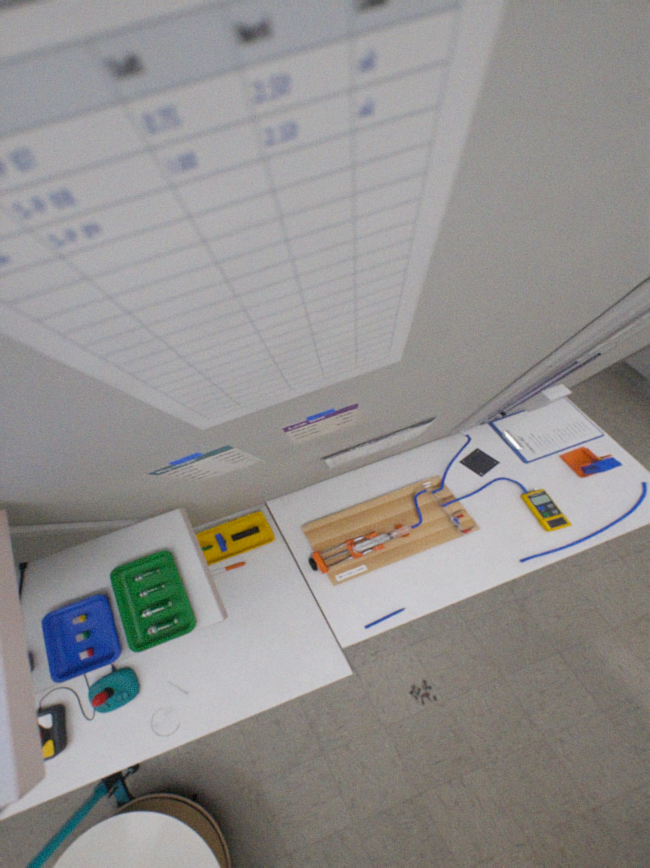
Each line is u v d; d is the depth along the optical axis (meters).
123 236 0.108
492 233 0.175
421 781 1.268
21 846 1.274
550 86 0.112
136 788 1.321
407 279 0.187
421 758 1.295
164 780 1.324
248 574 0.963
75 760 0.812
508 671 1.390
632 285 0.332
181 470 0.385
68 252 0.107
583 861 1.152
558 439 1.040
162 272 0.126
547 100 0.116
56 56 0.069
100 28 0.067
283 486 0.845
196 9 0.069
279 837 1.232
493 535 0.940
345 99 0.094
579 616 1.452
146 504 0.490
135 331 0.151
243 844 1.231
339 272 0.161
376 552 0.928
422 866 1.175
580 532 0.927
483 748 1.294
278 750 1.337
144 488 0.405
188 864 1.066
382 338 0.246
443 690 1.379
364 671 1.426
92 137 0.083
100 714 0.848
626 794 1.212
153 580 0.509
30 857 1.259
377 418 0.491
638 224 0.221
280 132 0.096
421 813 1.231
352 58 0.086
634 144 0.151
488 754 1.286
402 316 0.225
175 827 1.104
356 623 0.874
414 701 1.371
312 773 1.300
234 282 0.144
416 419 0.612
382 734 1.334
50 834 1.282
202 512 0.774
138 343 0.159
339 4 0.076
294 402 0.308
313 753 1.325
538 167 0.144
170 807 1.191
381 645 1.462
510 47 0.097
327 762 1.311
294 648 0.877
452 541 0.941
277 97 0.088
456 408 0.653
